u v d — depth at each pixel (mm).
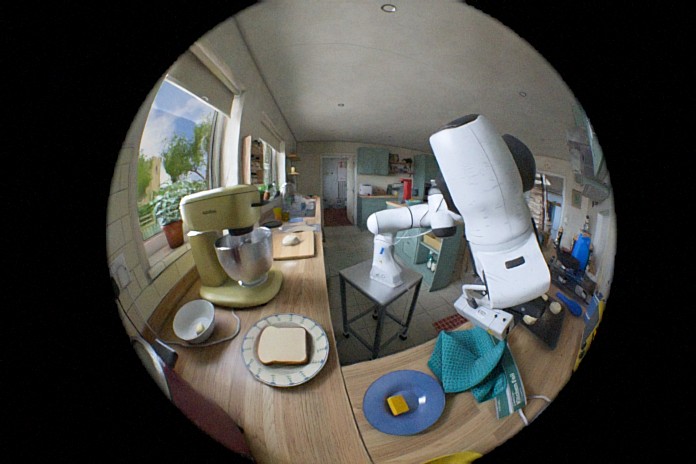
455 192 137
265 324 305
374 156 3786
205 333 187
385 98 1477
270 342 252
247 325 300
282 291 462
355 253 2831
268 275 480
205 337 186
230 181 841
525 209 97
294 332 293
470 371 175
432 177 4115
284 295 445
